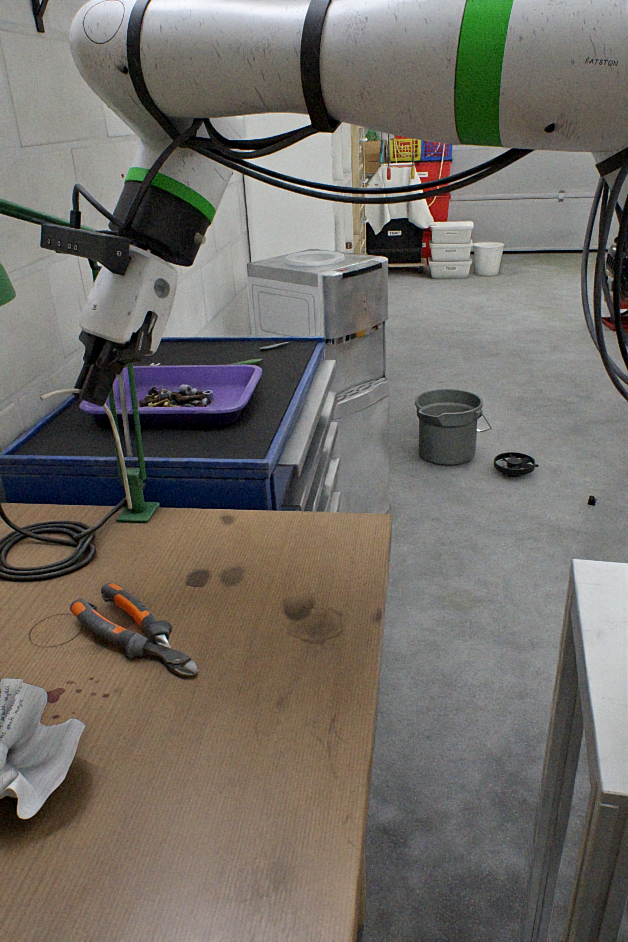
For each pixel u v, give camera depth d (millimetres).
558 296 5828
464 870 1507
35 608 898
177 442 1207
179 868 577
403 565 2524
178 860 584
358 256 2480
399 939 1386
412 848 1558
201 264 2376
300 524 1051
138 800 637
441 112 560
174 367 1440
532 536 2652
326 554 978
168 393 1332
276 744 688
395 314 5548
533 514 2791
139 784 653
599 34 490
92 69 657
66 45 1451
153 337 791
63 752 670
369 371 2606
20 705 661
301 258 2511
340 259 2408
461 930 1396
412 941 1381
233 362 1580
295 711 724
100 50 644
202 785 649
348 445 2535
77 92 1503
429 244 7080
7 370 1273
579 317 5247
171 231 770
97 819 621
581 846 673
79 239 727
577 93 511
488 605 2302
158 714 729
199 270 2354
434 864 1522
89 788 651
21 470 1172
